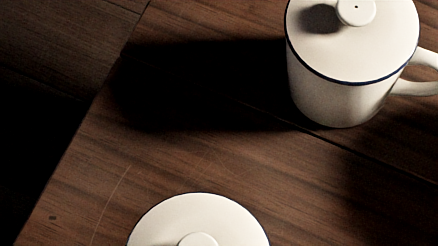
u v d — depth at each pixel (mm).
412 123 563
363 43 501
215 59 578
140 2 1446
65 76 1398
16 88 1390
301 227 538
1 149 1353
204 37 584
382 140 559
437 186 550
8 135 1362
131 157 553
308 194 546
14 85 1392
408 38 505
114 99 567
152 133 559
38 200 543
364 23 493
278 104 567
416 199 545
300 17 508
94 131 559
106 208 541
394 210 542
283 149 556
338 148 557
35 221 538
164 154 554
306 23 506
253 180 548
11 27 1428
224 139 558
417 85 541
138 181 548
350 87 503
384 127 562
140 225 465
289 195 545
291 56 516
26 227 537
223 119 563
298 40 504
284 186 547
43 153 1351
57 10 1439
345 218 540
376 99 529
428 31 586
